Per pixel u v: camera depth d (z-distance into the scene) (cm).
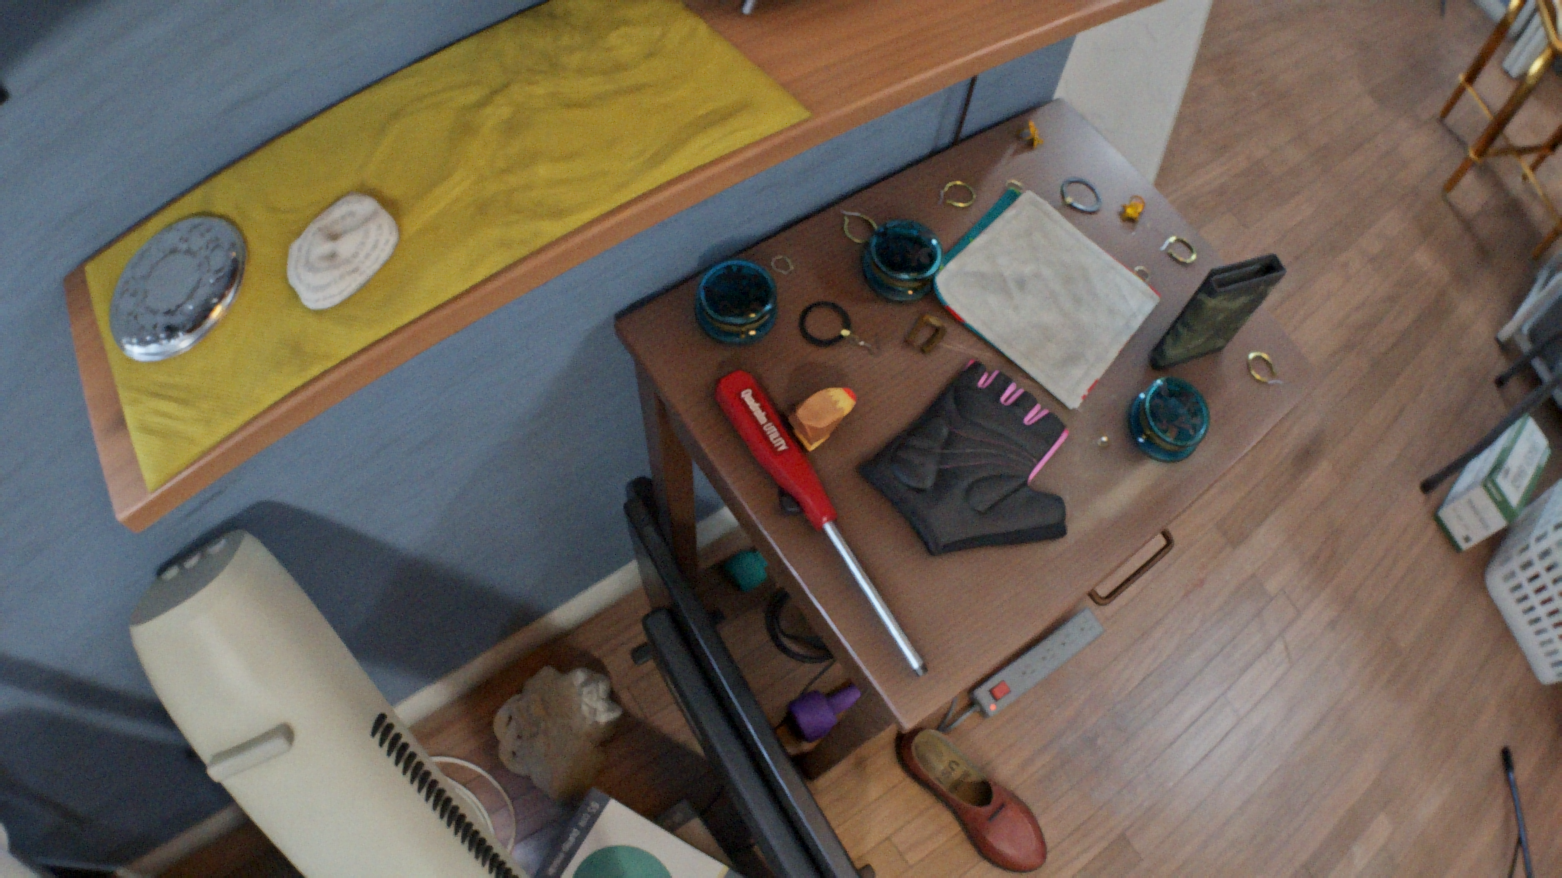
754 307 73.2
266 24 37.4
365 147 41.1
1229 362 77.8
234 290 37.2
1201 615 142.1
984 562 69.7
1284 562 146.1
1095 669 138.4
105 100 34.1
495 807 127.4
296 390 36.0
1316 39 208.3
